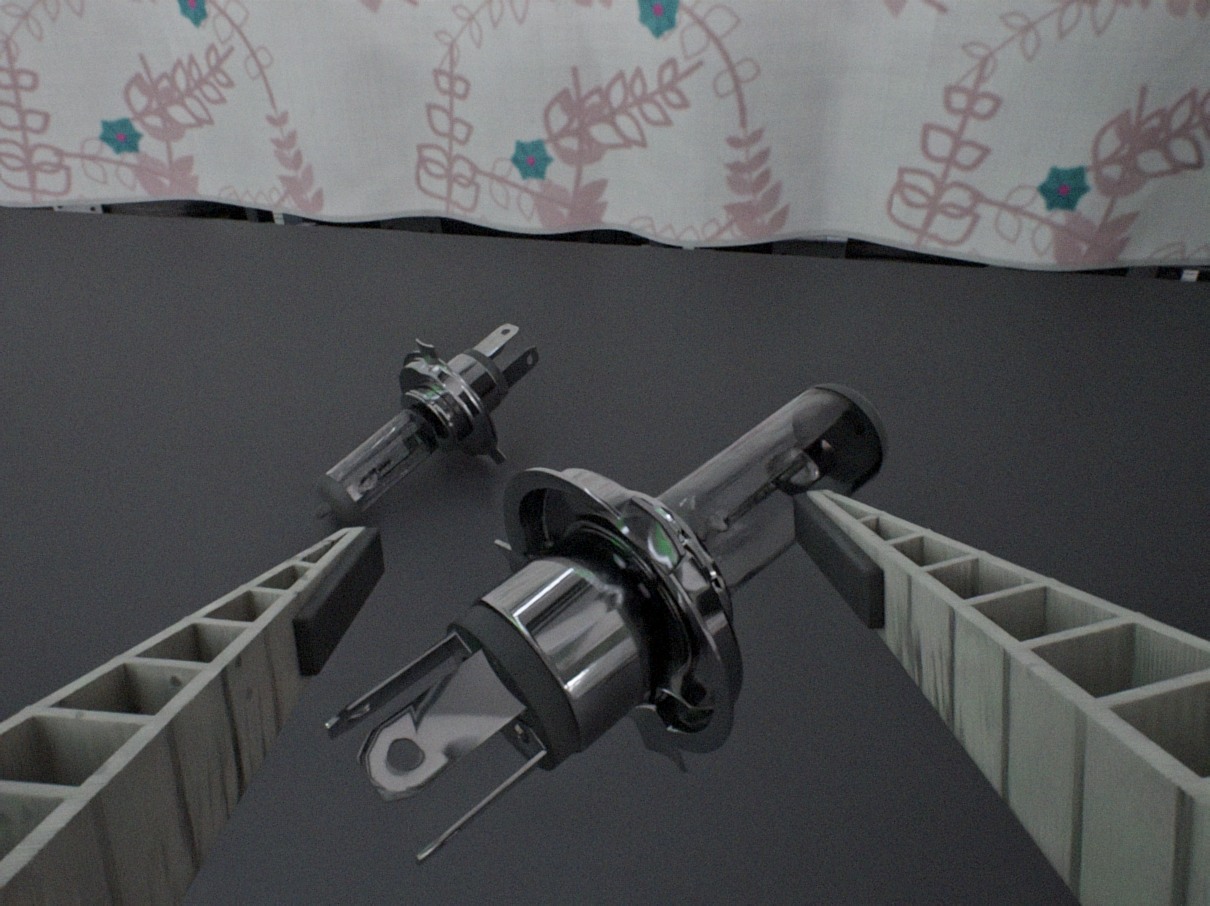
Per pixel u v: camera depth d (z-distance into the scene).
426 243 0.498
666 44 0.441
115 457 0.309
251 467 0.303
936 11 0.421
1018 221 0.443
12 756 0.064
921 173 0.458
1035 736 0.061
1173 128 0.417
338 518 0.277
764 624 0.234
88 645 0.231
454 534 0.269
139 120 0.551
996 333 0.387
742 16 0.427
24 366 0.372
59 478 0.299
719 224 0.481
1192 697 0.057
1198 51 0.398
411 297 0.431
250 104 0.522
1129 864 0.051
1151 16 0.388
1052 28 0.400
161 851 0.060
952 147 0.444
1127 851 0.051
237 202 0.566
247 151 0.540
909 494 0.284
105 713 0.065
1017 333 0.387
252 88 0.515
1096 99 0.407
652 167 0.479
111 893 0.054
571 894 0.171
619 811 0.187
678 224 0.483
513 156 0.491
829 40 0.444
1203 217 0.441
